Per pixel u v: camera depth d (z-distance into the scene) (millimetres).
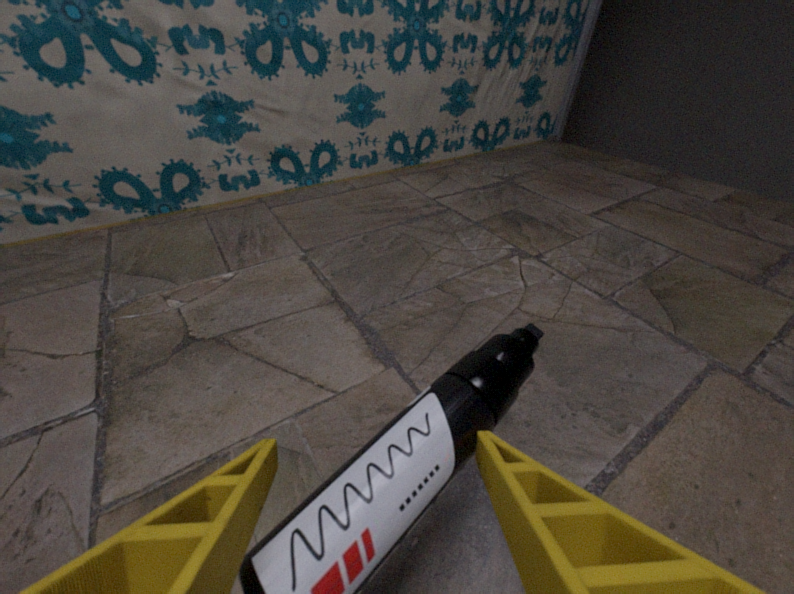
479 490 206
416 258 415
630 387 270
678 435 238
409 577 173
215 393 256
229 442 226
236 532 71
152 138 436
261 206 525
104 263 391
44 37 345
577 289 372
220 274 379
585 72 1799
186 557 65
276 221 485
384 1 501
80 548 179
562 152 807
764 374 283
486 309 341
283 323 318
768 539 190
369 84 553
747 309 351
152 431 231
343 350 293
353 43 508
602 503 73
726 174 1464
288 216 499
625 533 68
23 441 224
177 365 276
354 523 82
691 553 61
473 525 191
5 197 391
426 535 187
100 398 250
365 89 554
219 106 457
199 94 439
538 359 290
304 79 497
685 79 1474
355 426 238
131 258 400
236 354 287
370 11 498
